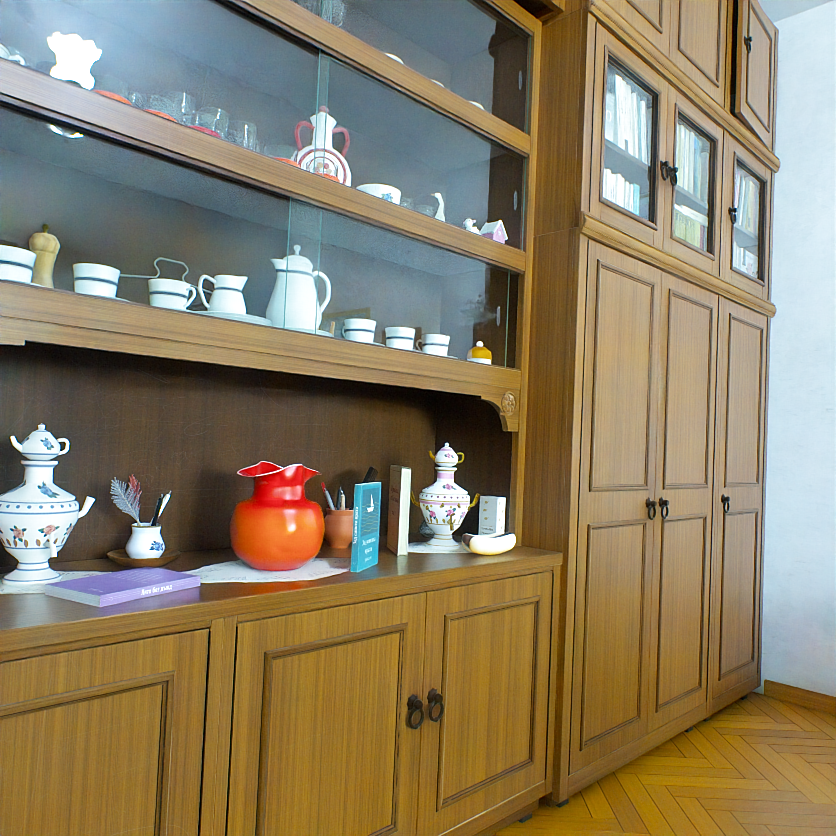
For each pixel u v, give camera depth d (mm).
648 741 2012
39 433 1133
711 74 2284
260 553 1271
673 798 1824
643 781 1911
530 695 1644
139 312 1108
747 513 2521
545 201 1822
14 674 879
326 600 1213
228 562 1384
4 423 1247
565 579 1716
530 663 1643
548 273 1803
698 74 2215
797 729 2329
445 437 1997
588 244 1765
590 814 1728
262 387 1619
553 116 1819
